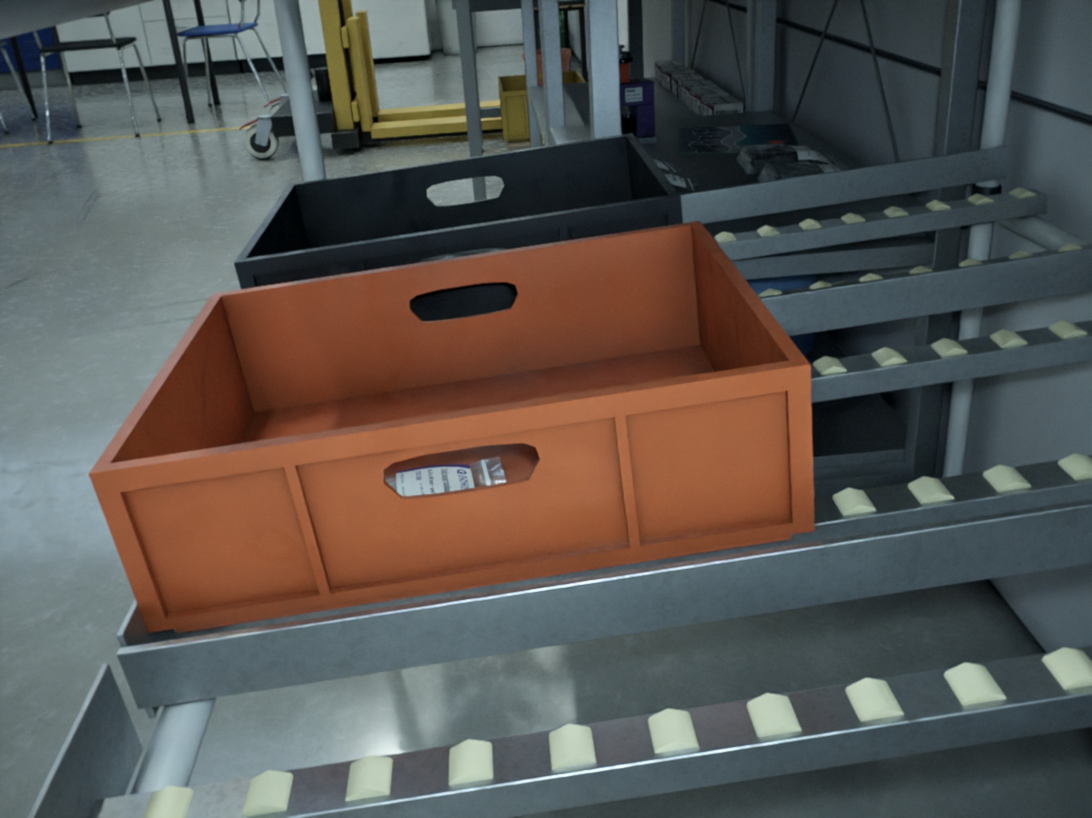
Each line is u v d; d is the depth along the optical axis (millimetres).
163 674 569
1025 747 1185
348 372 860
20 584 1618
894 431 1645
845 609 1434
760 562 567
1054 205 1206
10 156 5018
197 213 3739
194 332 752
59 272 3166
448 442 575
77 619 1525
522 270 834
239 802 500
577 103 2875
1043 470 669
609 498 598
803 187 1259
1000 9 1200
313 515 588
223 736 1282
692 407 577
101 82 7458
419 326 848
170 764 566
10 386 2359
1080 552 580
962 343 857
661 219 924
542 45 2256
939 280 914
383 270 828
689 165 1840
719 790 1155
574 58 7080
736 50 2559
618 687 1319
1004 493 651
